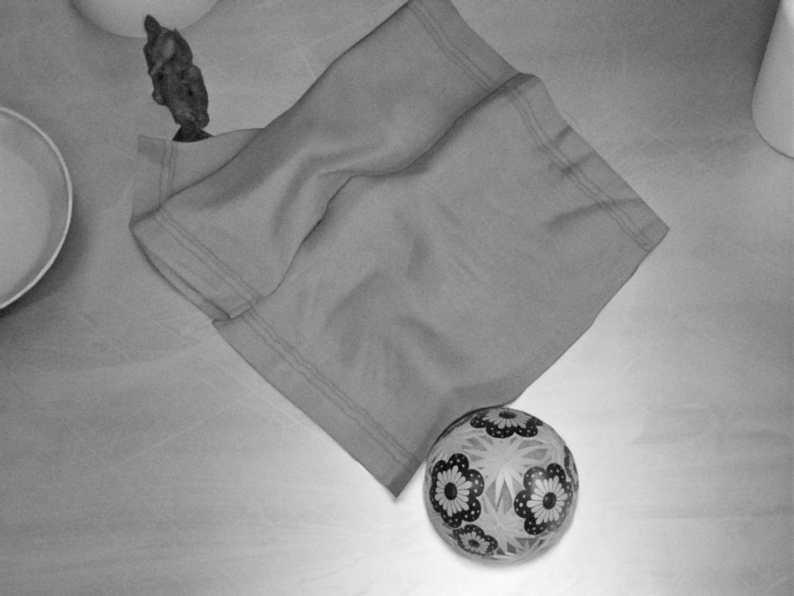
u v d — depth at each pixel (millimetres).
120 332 1066
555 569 1004
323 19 1147
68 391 1053
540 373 1046
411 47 1121
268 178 1057
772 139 1095
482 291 1066
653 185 1095
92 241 1090
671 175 1097
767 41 1132
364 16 1147
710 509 1015
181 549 1014
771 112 1074
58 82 1134
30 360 1061
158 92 1048
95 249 1088
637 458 1028
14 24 1151
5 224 1090
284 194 1065
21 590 1007
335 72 1104
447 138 1093
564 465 978
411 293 1064
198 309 1071
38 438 1042
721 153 1102
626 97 1119
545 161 1100
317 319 1062
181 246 1062
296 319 1062
